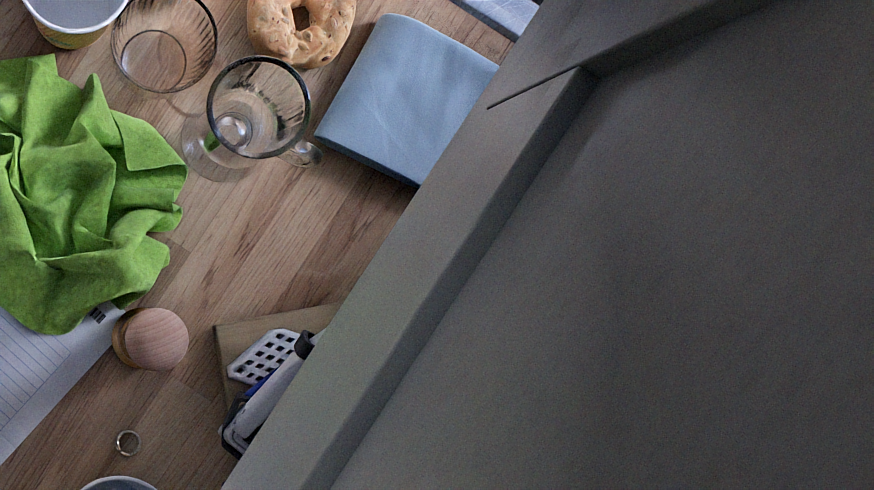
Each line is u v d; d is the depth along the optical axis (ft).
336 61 3.156
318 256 3.143
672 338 0.718
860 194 0.631
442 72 3.046
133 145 3.072
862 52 0.719
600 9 1.186
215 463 3.129
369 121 3.052
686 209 0.806
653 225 0.837
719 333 0.674
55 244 3.110
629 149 0.964
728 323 0.671
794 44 0.809
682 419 0.655
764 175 0.737
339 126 3.066
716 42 0.935
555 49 1.247
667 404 0.678
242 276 3.141
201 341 3.137
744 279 0.684
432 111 3.052
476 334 1.024
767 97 0.797
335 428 1.141
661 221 0.829
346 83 3.084
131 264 2.967
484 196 1.159
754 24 0.890
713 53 0.927
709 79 0.903
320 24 3.083
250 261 3.142
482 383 0.945
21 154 3.056
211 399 3.133
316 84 3.155
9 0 3.159
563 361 0.835
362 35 3.158
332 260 3.143
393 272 1.296
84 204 3.082
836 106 0.708
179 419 3.132
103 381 3.134
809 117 0.730
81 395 3.133
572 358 0.825
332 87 3.154
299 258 3.143
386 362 1.132
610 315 0.812
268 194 3.147
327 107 3.153
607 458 0.702
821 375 0.569
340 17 3.067
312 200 3.147
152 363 2.794
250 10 3.082
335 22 3.065
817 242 0.640
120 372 3.135
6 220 3.044
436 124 3.052
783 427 0.571
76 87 3.110
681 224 0.799
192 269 3.142
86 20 3.135
